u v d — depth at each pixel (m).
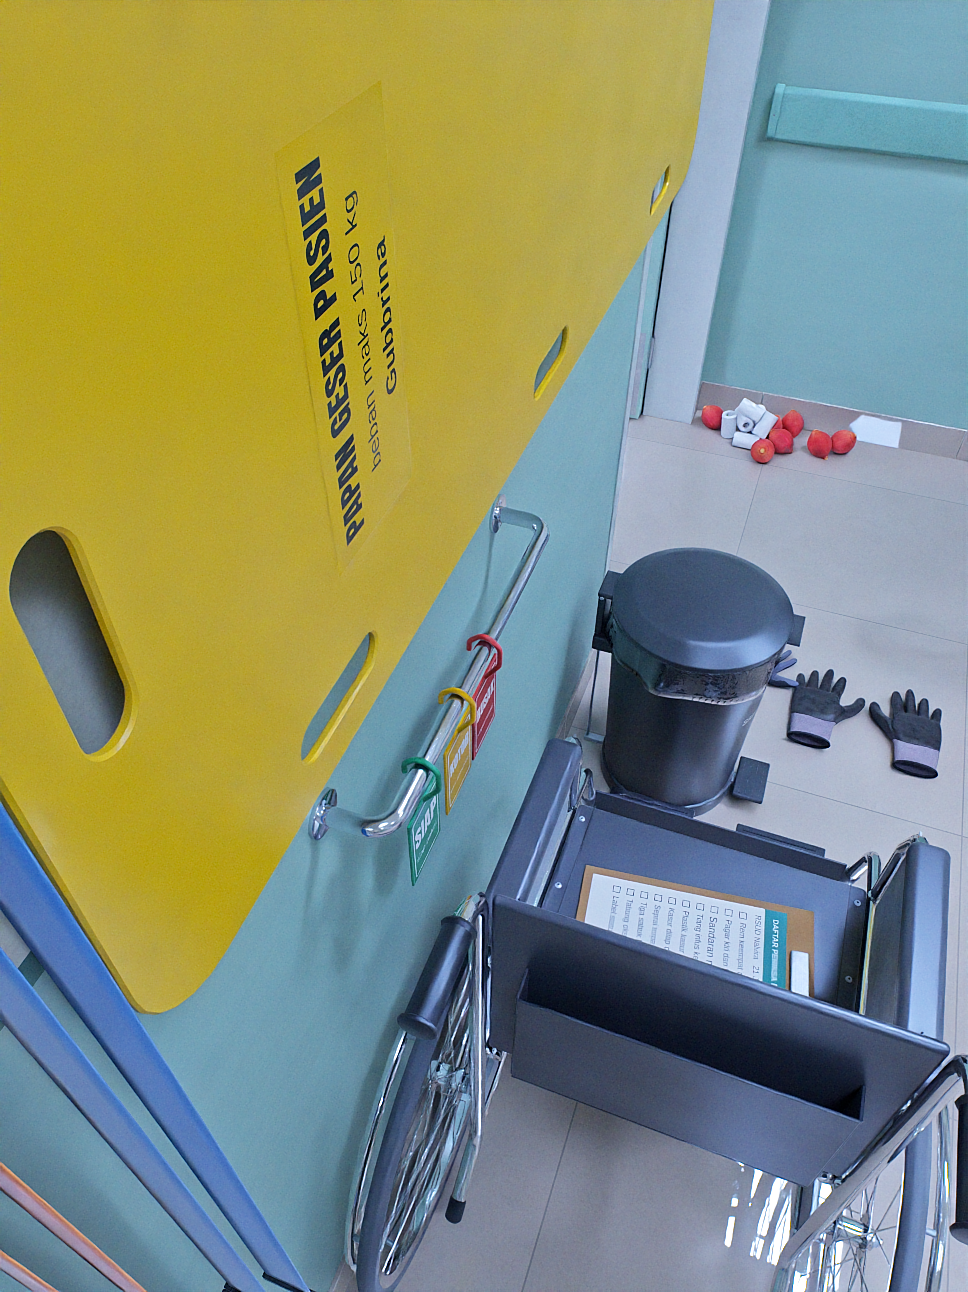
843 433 2.936
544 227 0.878
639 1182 1.567
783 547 2.675
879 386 2.905
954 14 2.252
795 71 2.438
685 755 1.888
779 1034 0.923
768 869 1.395
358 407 0.602
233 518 0.496
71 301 0.354
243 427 0.484
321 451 0.570
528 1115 1.638
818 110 2.458
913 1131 0.935
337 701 0.830
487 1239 1.510
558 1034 1.010
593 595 2.082
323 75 0.475
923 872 1.117
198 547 0.472
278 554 0.551
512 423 0.933
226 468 0.479
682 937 1.318
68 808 0.425
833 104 2.439
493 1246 1.504
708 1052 0.999
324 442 0.570
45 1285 0.475
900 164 2.495
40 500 0.364
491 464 0.901
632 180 1.166
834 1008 0.871
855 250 2.672
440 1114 1.599
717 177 2.577
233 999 0.782
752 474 2.912
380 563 0.700
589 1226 1.523
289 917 0.854
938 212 2.538
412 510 0.736
